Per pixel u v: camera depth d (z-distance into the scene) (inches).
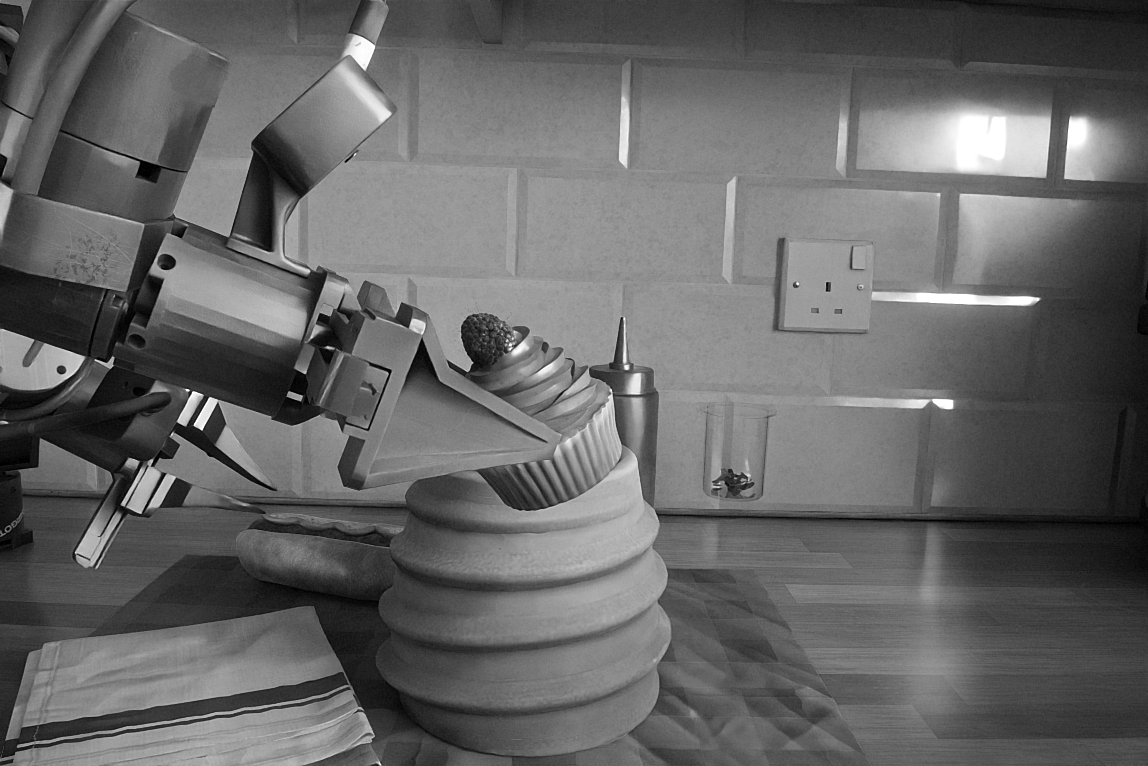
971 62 31.70
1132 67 31.80
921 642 23.32
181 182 11.92
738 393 33.48
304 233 32.23
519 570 16.97
